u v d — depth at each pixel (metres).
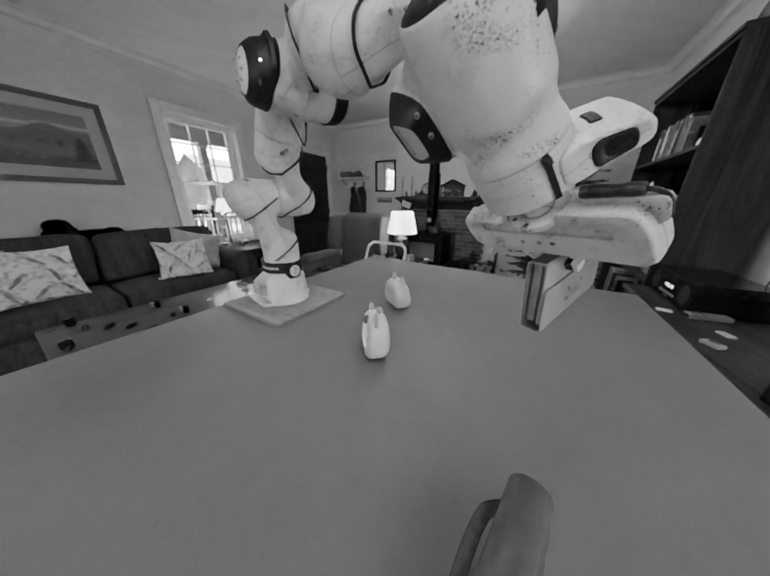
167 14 1.873
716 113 1.092
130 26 2.008
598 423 0.388
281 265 0.749
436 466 0.322
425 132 0.221
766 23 0.969
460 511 0.276
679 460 0.333
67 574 0.226
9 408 0.403
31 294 1.728
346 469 0.317
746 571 0.233
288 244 0.747
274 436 0.361
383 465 0.323
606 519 0.270
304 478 0.306
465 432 0.370
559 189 0.205
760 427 0.384
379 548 0.245
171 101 2.670
